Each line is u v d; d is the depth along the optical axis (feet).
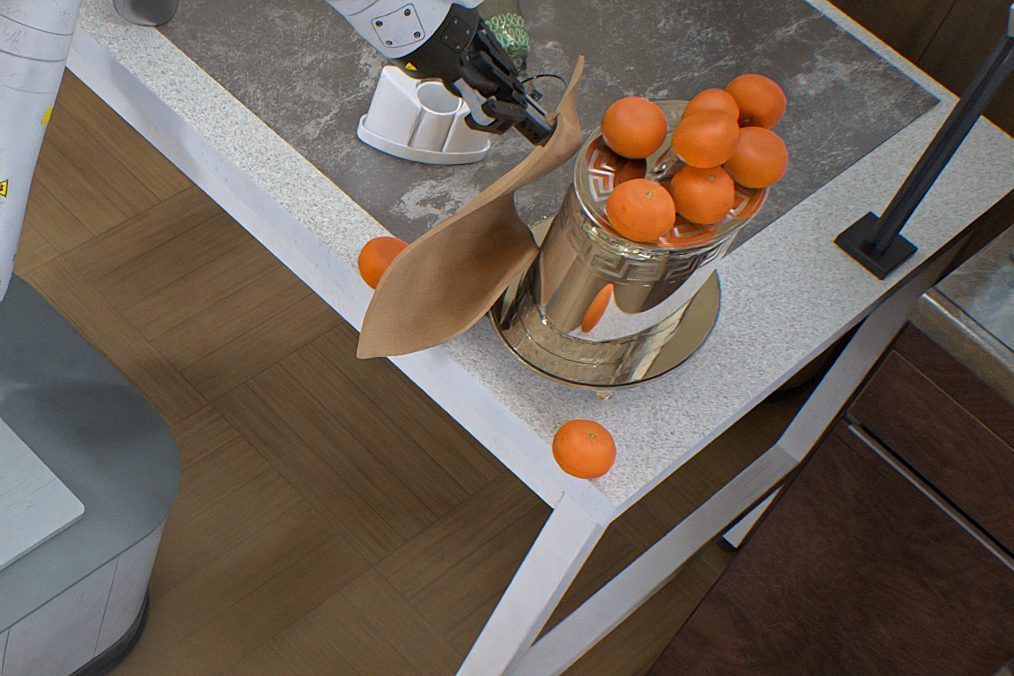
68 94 9.081
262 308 8.441
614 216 4.648
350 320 5.510
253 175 5.492
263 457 7.936
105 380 6.790
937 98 6.230
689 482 8.223
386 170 5.585
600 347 5.060
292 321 8.423
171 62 5.733
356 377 8.283
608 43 6.117
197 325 8.320
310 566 7.639
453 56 4.517
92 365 6.822
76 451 6.579
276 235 5.582
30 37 5.250
